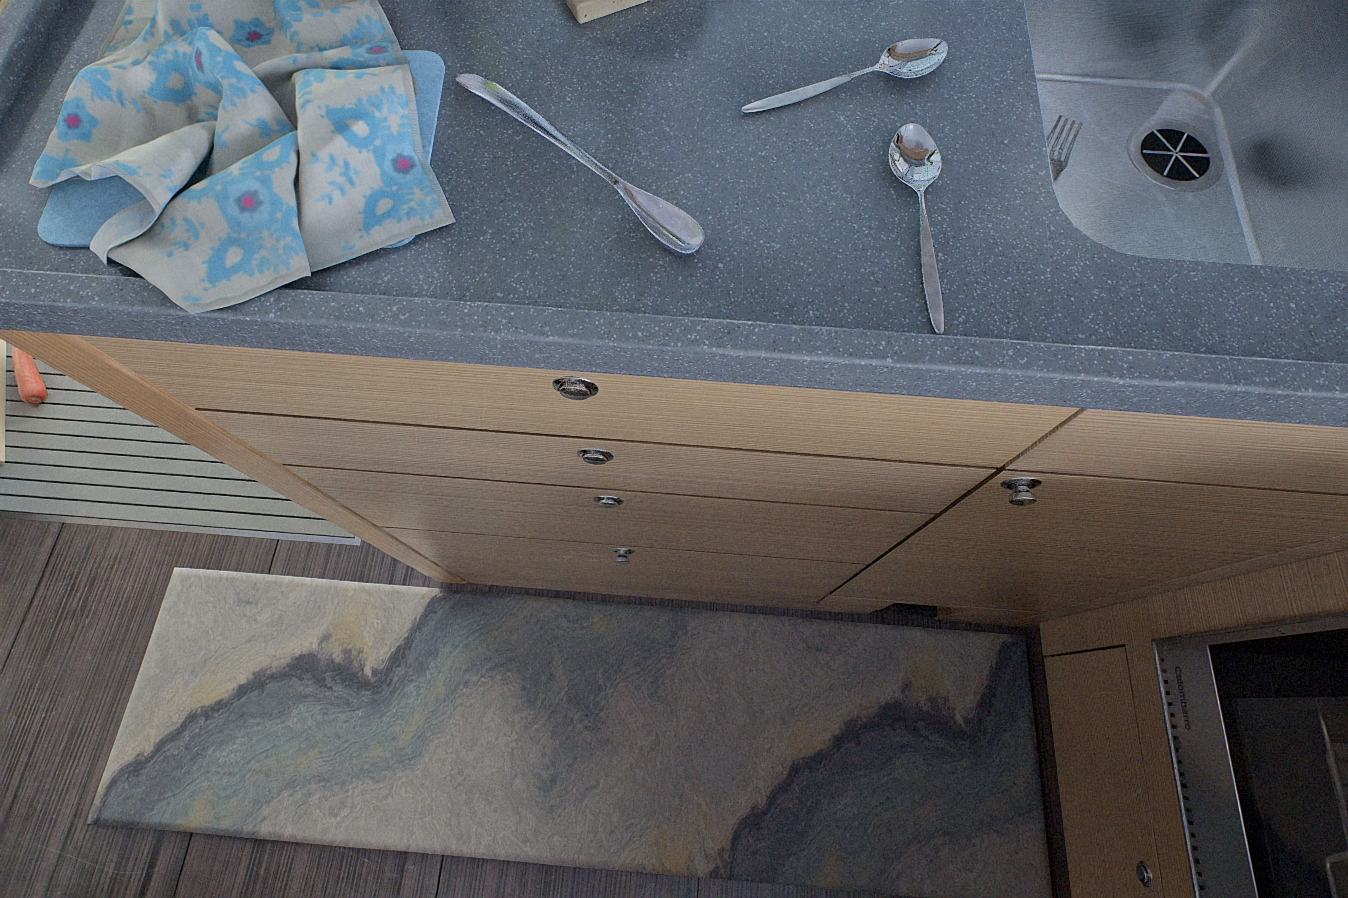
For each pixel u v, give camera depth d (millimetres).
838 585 963
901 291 374
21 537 1247
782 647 1184
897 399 405
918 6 456
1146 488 512
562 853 1068
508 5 452
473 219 389
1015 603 989
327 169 372
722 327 348
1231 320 370
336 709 1141
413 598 1208
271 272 353
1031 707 1153
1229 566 705
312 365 423
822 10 454
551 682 1160
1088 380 342
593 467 564
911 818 1091
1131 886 866
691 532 744
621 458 539
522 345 352
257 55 427
